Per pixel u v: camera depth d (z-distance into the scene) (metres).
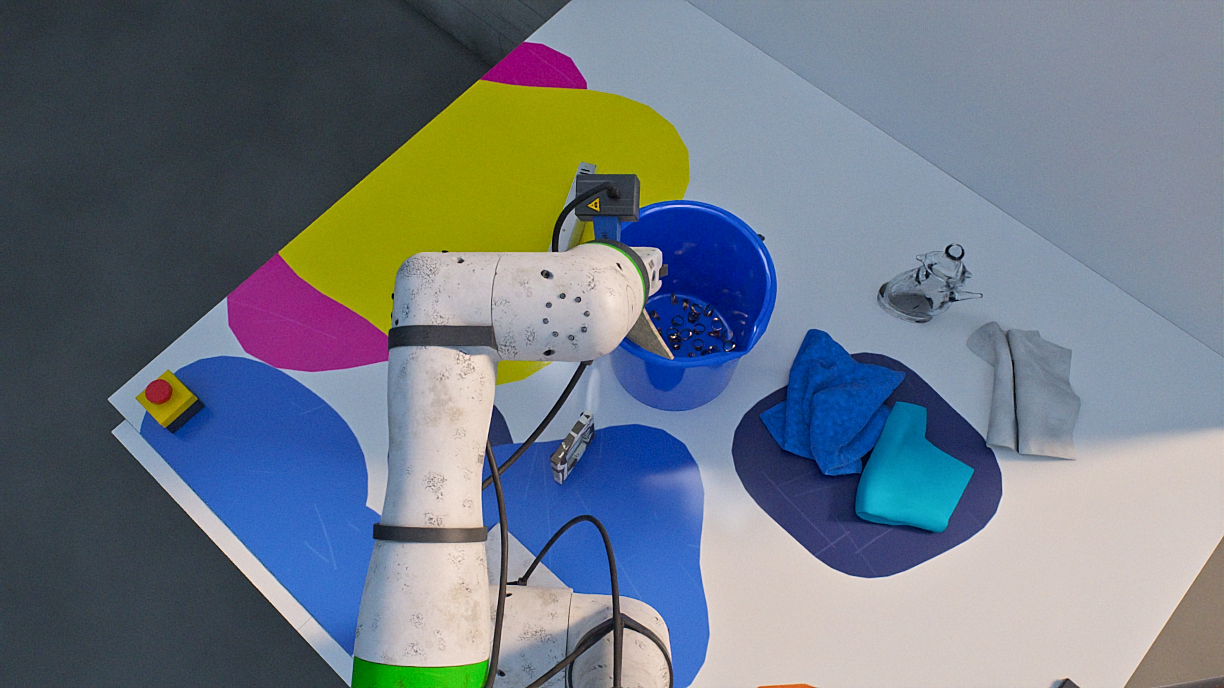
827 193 1.810
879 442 1.571
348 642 1.503
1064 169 1.613
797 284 1.735
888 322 1.701
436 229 1.799
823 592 1.517
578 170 1.747
